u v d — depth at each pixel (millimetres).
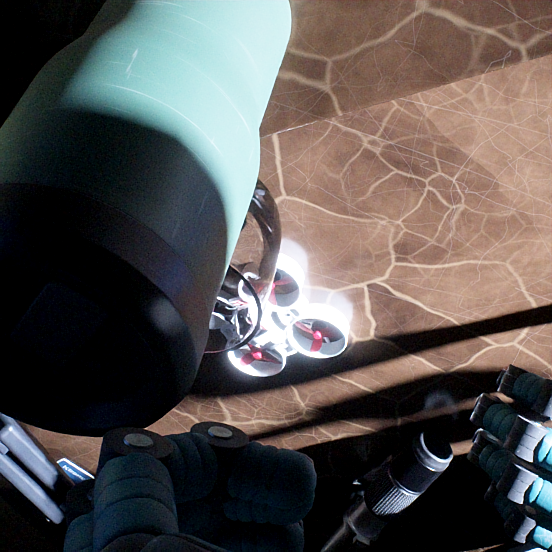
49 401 274
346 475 765
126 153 246
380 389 675
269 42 329
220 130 275
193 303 242
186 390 254
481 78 477
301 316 618
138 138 251
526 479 427
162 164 251
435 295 595
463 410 672
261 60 320
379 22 354
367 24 356
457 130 503
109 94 260
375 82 373
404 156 522
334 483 777
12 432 560
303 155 537
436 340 625
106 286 223
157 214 241
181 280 239
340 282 605
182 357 241
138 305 227
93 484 198
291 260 598
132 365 255
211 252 258
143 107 259
